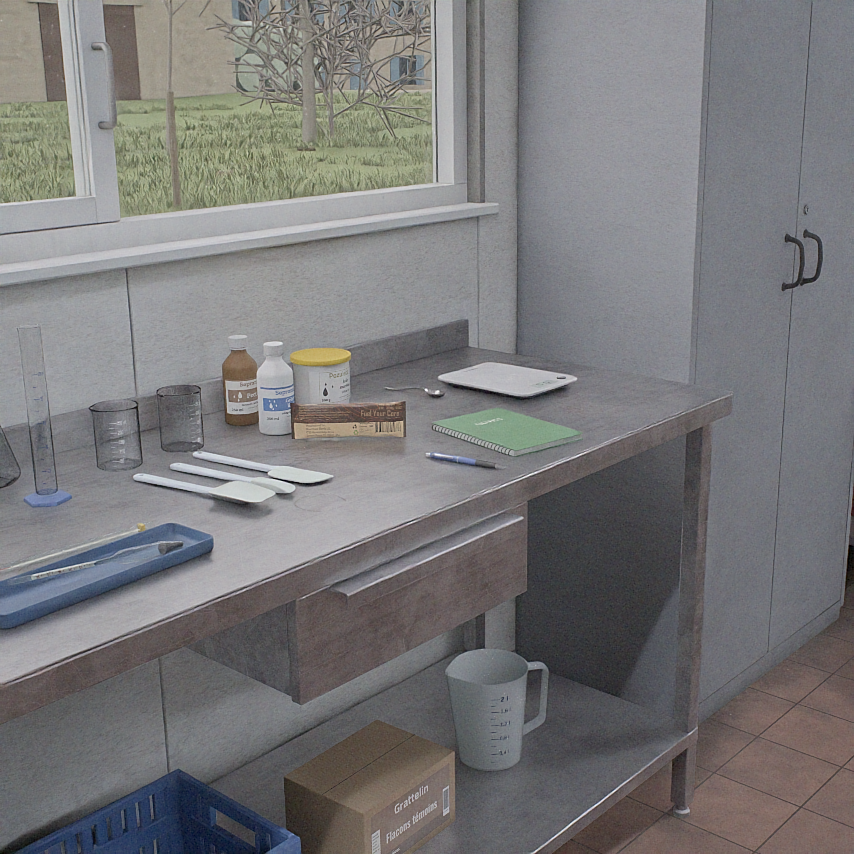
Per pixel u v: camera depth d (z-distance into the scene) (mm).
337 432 2000
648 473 2654
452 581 1742
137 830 1986
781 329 2815
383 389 2320
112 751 2156
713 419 2229
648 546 2696
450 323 2619
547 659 2969
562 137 2613
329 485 1781
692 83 2386
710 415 2218
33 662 1255
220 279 2152
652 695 2779
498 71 2612
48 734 2049
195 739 2298
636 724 2487
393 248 2466
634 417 2105
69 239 1950
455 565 1740
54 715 2051
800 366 2925
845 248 2999
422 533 1663
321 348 2231
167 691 2226
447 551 1666
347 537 1580
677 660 2429
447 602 1742
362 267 2409
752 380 2751
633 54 2457
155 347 2074
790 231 2762
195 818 2019
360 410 1990
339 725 2501
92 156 1959
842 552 3330
